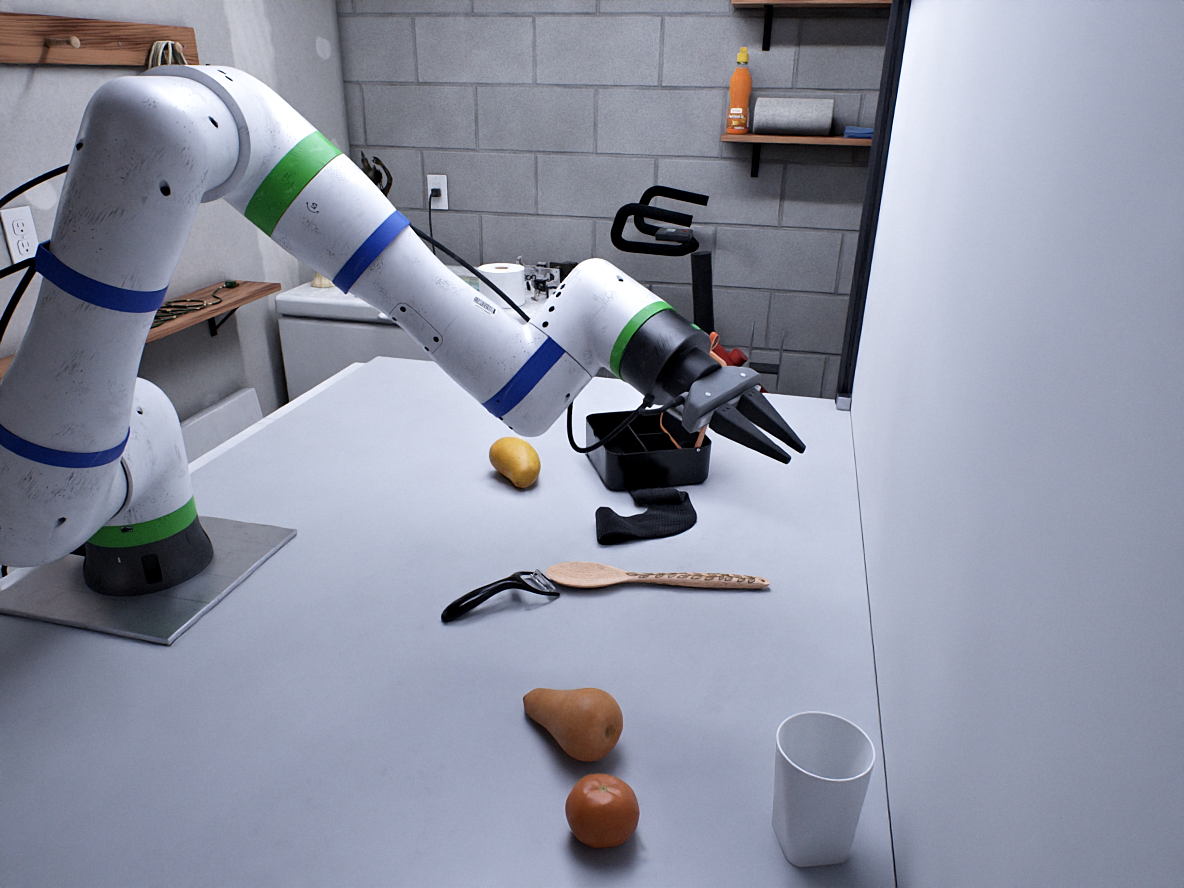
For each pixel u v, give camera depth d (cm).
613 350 95.4
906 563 83.3
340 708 88.3
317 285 255.9
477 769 80.8
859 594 109.2
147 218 72.0
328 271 92.0
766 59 249.9
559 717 80.6
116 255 72.6
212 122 74.8
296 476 138.9
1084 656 36.1
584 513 128.5
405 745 83.6
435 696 90.2
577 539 121.3
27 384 77.1
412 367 191.4
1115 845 31.1
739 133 249.4
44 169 172.9
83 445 80.6
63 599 104.2
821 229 265.3
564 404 100.3
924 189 100.9
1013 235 56.3
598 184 275.8
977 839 48.6
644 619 103.6
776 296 276.8
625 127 266.8
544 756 82.5
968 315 67.7
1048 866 37.3
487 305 96.6
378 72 277.9
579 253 286.4
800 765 74.6
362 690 90.9
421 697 90.0
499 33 264.3
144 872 69.9
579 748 79.0
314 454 147.0
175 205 73.0
